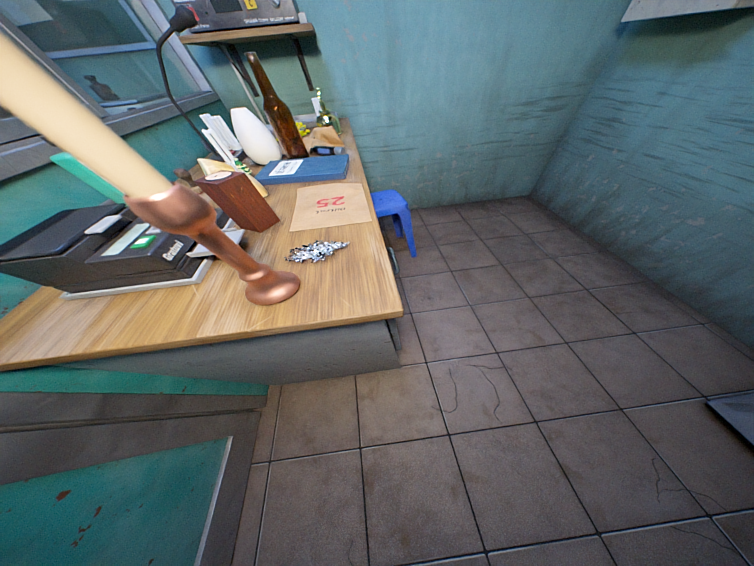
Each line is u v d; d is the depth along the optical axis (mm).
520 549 557
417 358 921
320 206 467
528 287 1138
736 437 675
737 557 526
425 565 551
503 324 1001
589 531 569
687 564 524
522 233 1456
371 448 722
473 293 1138
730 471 625
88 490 371
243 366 501
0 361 258
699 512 578
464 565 546
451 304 1100
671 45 870
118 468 413
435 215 1692
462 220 1617
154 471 466
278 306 286
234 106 1057
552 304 1056
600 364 851
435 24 906
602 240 1309
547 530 576
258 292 278
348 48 935
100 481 387
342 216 431
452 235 1498
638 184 1077
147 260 280
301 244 378
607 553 543
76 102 118
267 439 761
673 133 921
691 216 925
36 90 106
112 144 131
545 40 991
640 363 843
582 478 637
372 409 801
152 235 297
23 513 308
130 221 337
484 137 1341
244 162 728
